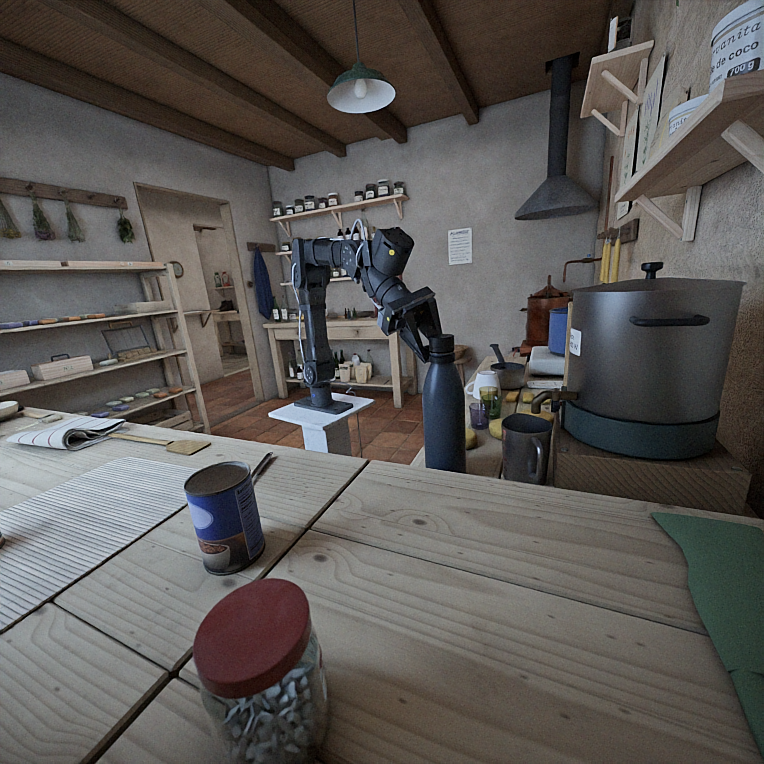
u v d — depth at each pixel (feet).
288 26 5.616
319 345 3.189
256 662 0.721
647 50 4.401
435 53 6.355
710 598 1.104
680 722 0.847
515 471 2.125
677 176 2.339
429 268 11.129
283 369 12.890
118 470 2.320
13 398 6.754
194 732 0.907
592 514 1.570
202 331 16.003
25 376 6.258
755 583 1.138
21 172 6.714
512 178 9.538
